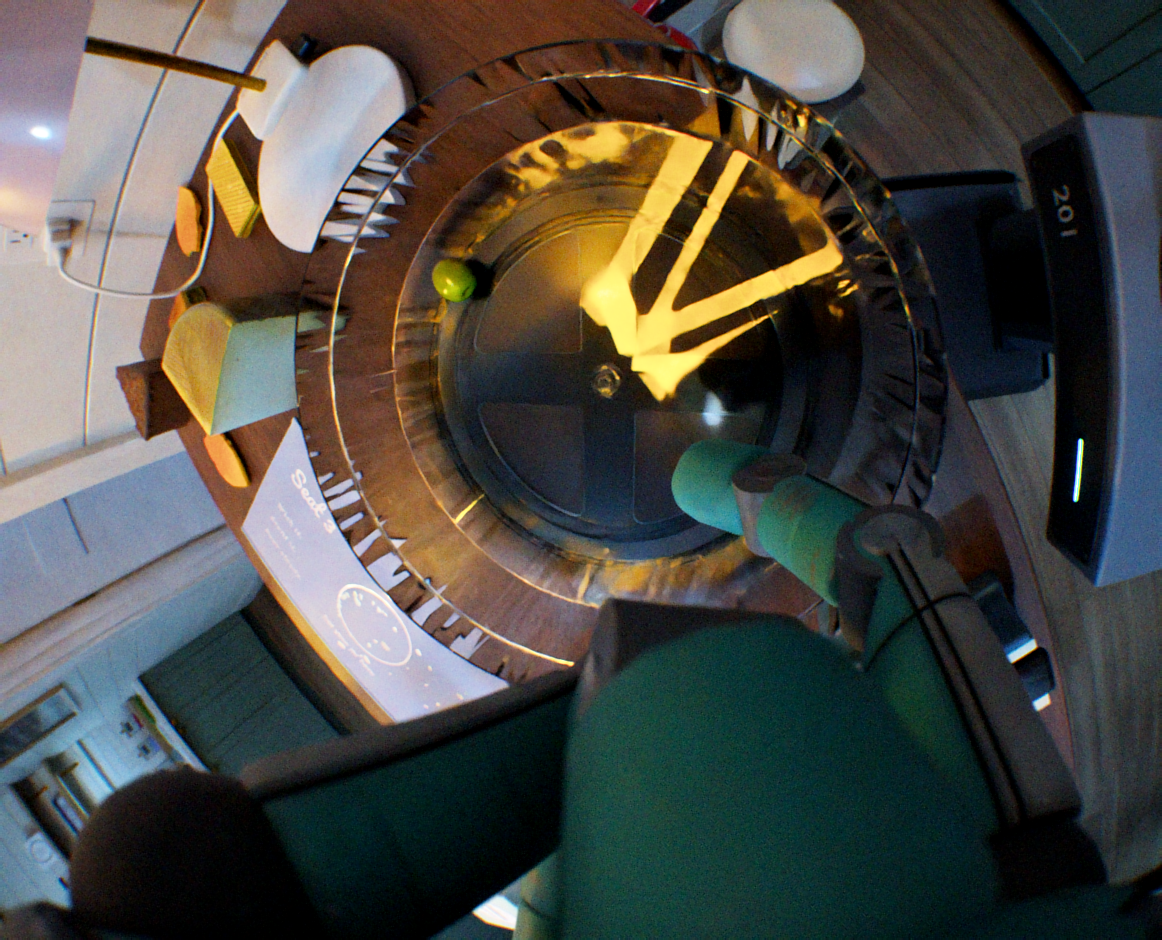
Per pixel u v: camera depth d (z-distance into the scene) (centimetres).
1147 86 28.5
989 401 87.8
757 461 9.6
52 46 5.5
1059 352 20.6
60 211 22.3
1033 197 18.7
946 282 65.8
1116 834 90.4
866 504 6.9
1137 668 80.2
